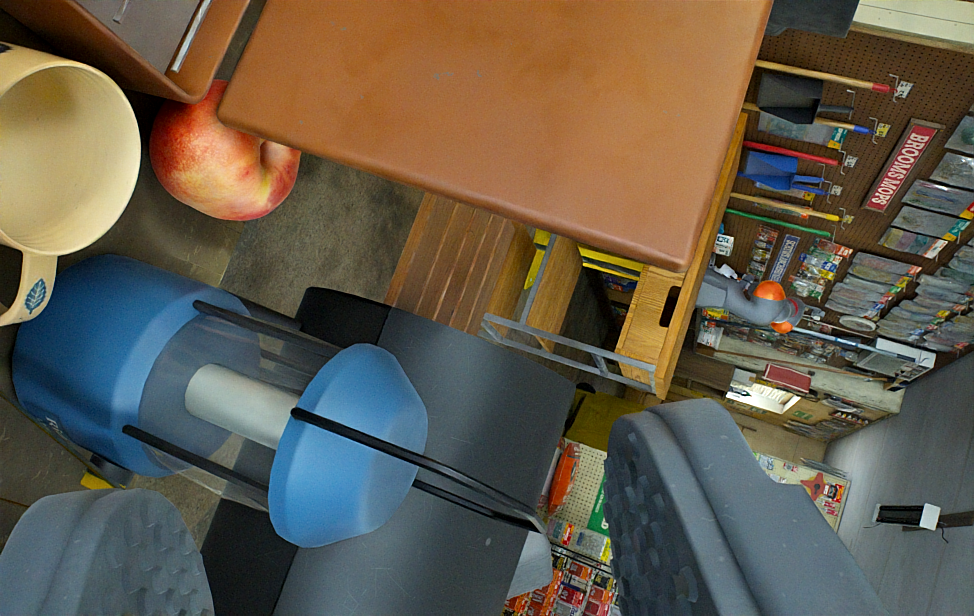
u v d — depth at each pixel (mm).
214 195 437
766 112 2969
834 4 881
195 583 91
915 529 5164
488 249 1153
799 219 4072
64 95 351
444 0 403
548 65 391
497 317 2724
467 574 848
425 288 969
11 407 416
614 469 91
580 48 392
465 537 843
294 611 792
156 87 381
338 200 2135
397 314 850
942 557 4506
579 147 381
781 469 8007
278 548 814
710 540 64
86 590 64
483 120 387
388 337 846
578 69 389
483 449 850
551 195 377
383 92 394
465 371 843
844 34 955
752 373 7207
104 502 74
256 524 836
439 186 383
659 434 75
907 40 2406
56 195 361
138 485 1682
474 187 380
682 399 10604
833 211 3827
